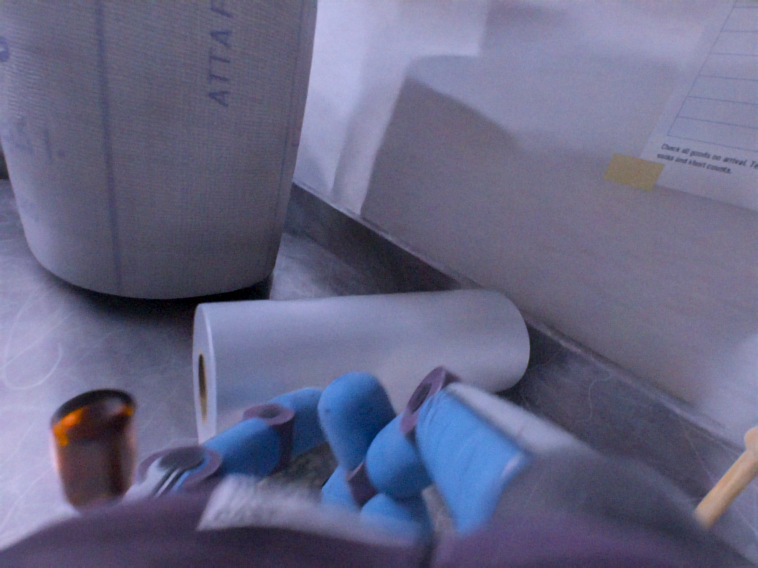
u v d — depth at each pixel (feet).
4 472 0.524
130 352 0.787
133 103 0.702
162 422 0.656
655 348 0.818
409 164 1.298
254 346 0.521
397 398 0.639
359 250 1.435
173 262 0.880
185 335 0.879
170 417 0.669
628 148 0.817
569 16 0.876
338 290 1.279
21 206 0.879
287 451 0.374
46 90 0.696
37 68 0.685
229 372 0.489
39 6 0.643
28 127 0.740
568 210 0.923
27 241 0.983
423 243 1.288
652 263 0.806
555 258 0.959
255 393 0.500
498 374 0.787
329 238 1.577
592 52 0.849
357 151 1.499
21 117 0.739
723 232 0.717
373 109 1.404
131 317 0.890
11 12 0.660
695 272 0.754
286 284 1.228
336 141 1.595
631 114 0.806
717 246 0.725
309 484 0.618
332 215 1.544
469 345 0.730
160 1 0.648
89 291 0.941
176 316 0.935
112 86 0.682
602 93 0.843
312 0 0.894
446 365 0.692
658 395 0.769
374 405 0.323
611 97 0.831
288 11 0.798
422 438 0.222
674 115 0.750
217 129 0.784
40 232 0.858
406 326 0.671
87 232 0.806
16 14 0.658
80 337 0.792
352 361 0.587
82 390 0.675
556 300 0.968
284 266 1.348
